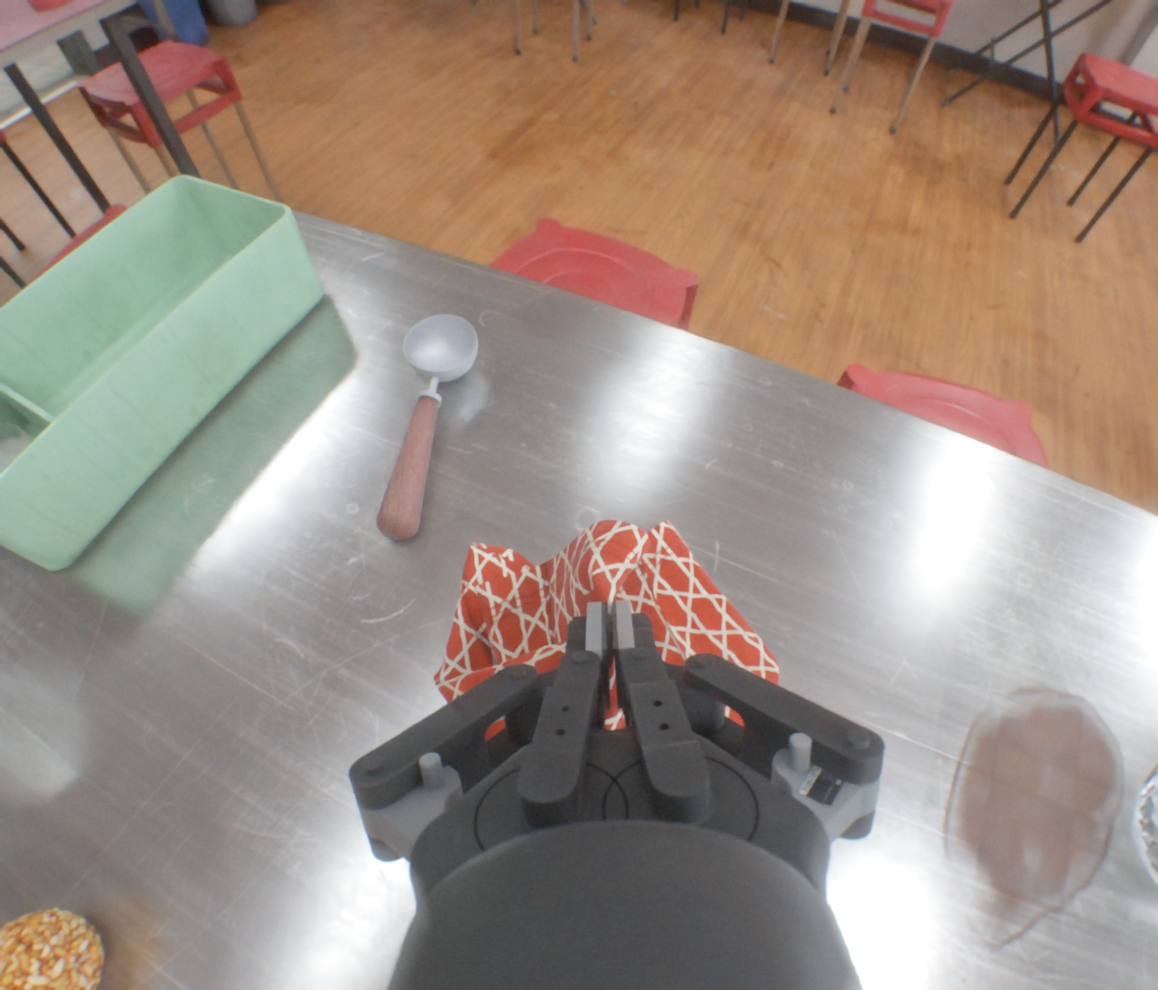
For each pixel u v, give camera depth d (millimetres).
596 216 1667
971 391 752
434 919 72
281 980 214
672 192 1745
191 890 228
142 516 320
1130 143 2189
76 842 234
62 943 189
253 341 365
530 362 386
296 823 245
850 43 2484
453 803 127
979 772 262
